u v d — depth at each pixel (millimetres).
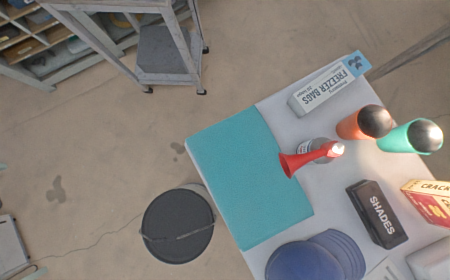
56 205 1271
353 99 605
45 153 1319
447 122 1351
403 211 557
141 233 787
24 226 1252
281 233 548
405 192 552
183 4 1326
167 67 1096
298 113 577
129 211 1265
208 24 1458
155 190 1284
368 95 607
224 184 499
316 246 495
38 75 1256
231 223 492
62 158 1314
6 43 1001
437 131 474
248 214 489
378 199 513
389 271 533
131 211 1265
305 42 1437
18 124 1348
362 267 508
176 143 1329
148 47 1084
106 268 1216
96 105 1368
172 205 889
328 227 551
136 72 1170
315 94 539
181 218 881
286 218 489
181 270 1215
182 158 1315
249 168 503
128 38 1312
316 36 1444
